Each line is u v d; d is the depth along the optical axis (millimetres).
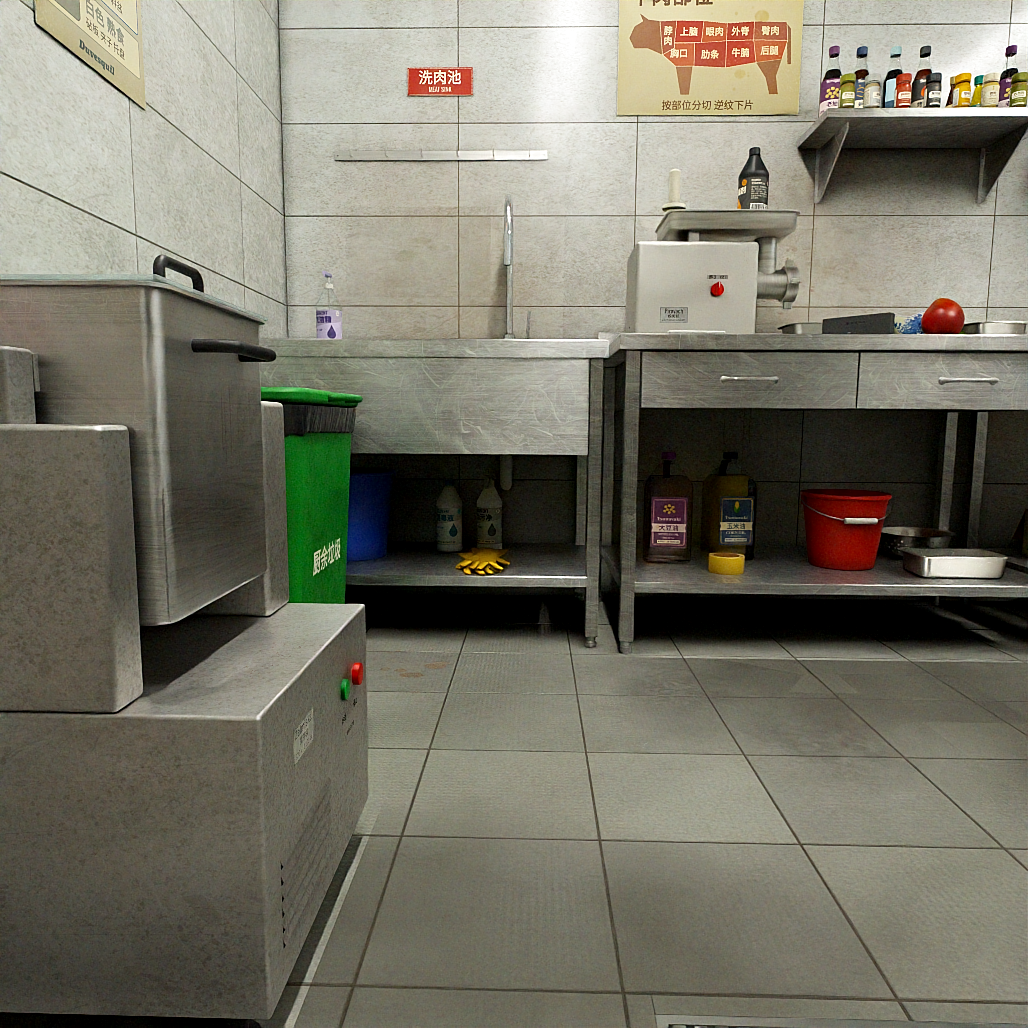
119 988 700
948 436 2495
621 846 1099
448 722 1547
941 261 2501
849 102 2212
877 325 1939
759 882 1015
